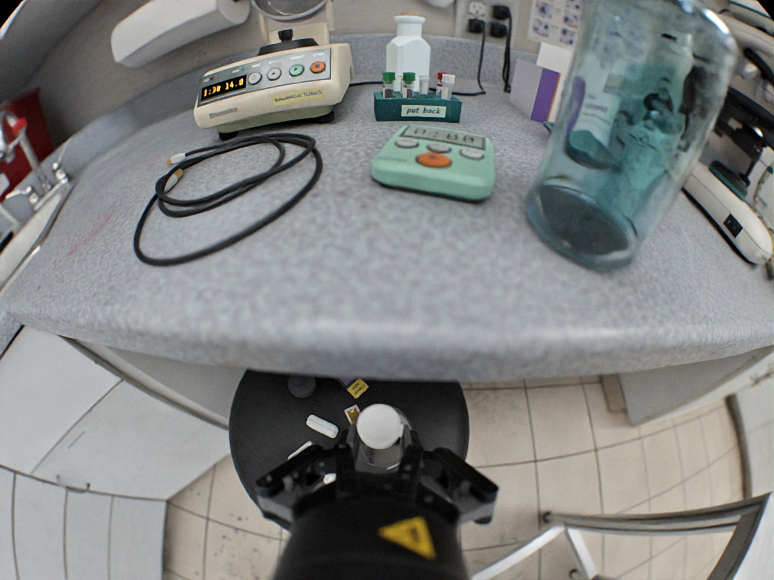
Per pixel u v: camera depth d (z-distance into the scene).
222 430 0.632
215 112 0.188
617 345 0.097
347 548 0.060
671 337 0.095
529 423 0.909
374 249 0.120
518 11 0.289
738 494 0.448
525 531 0.677
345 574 0.050
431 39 0.365
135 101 0.378
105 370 0.284
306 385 0.361
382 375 0.118
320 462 0.160
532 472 0.801
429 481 0.305
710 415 0.794
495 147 0.201
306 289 0.107
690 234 0.156
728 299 0.110
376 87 0.360
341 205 0.141
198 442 0.579
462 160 0.142
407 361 0.105
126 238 0.136
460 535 0.691
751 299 0.112
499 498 0.757
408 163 0.137
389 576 0.050
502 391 0.989
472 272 0.113
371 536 0.066
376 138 0.202
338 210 0.138
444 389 0.379
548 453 0.836
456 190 0.136
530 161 0.189
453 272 0.112
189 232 0.133
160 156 0.236
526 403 0.956
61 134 0.350
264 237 0.126
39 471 0.179
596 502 0.696
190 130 0.291
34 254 0.146
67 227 0.167
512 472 0.808
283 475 0.129
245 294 0.105
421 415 0.353
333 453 0.168
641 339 0.096
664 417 0.671
